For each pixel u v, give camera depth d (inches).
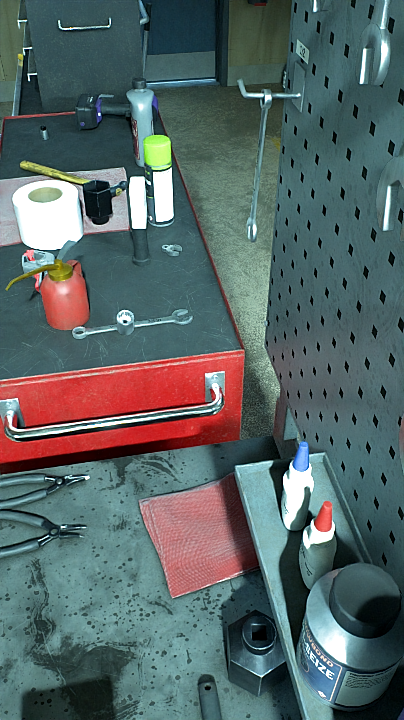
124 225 62.25
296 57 26.09
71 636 34.73
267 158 162.86
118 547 38.83
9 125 81.58
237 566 37.21
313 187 26.06
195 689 32.63
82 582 37.12
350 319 23.87
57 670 33.38
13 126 81.32
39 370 46.65
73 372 46.21
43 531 39.71
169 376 48.27
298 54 25.74
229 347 48.47
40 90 85.24
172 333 49.78
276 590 24.55
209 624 35.19
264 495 27.89
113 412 49.76
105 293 53.84
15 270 56.54
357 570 19.68
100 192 59.58
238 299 117.30
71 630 34.98
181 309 51.65
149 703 32.14
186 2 191.02
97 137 78.54
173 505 40.74
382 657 19.05
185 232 61.30
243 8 189.27
